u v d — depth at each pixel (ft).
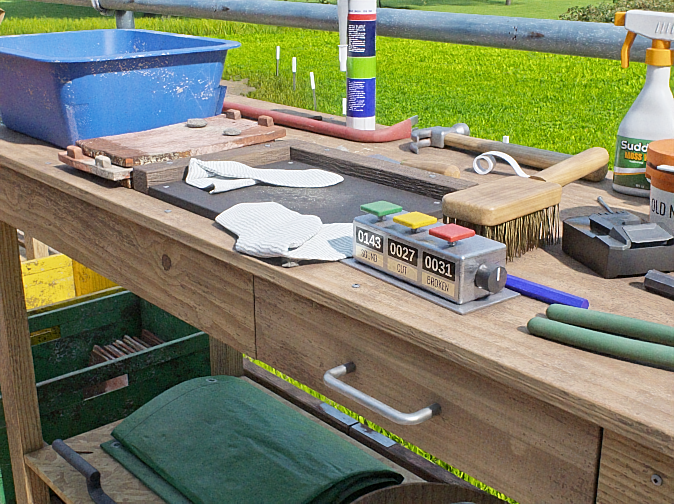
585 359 2.295
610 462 2.151
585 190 3.860
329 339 2.890
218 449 5.447
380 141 4.788
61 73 4.353
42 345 7.521
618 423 2.047
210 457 5.403
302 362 3.033
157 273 3.691
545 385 2.186
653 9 131.761
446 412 2.546
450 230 2.628
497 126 62.145
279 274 2.940
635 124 3.687
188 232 3.331
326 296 2.774
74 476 5.541
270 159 4.188
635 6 130.540
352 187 3.758
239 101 6.091
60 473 5.573
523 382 2.238
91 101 4.439
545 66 92.561
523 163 4.261
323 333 2.908
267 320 3.140
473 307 2.600
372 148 4.672
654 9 131.666
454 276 2.597
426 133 4.665
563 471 2.265
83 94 4.410
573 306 2.577
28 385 5.695
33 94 4.674
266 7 5.907
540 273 2.893
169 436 5.663
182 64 4.678
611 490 2.167
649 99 3.643
